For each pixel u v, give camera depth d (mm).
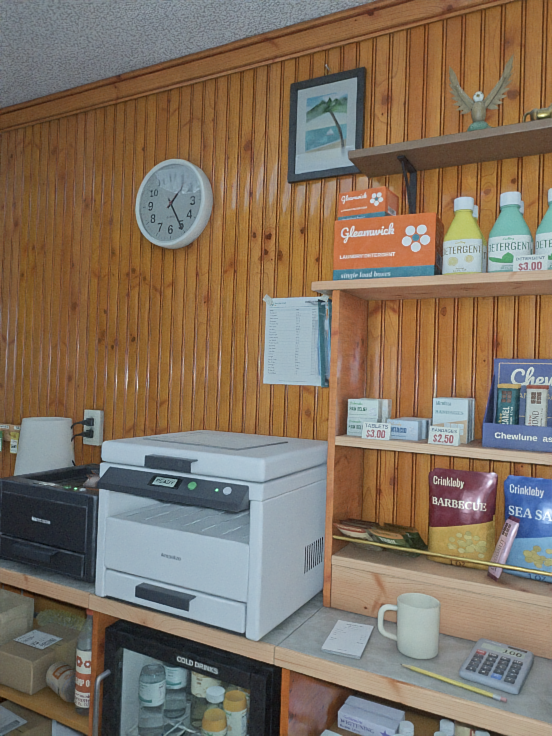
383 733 1277
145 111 1878
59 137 2063
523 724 903
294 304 1597
